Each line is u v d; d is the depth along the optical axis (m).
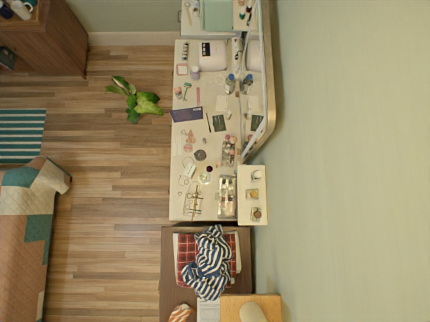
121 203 2.152
